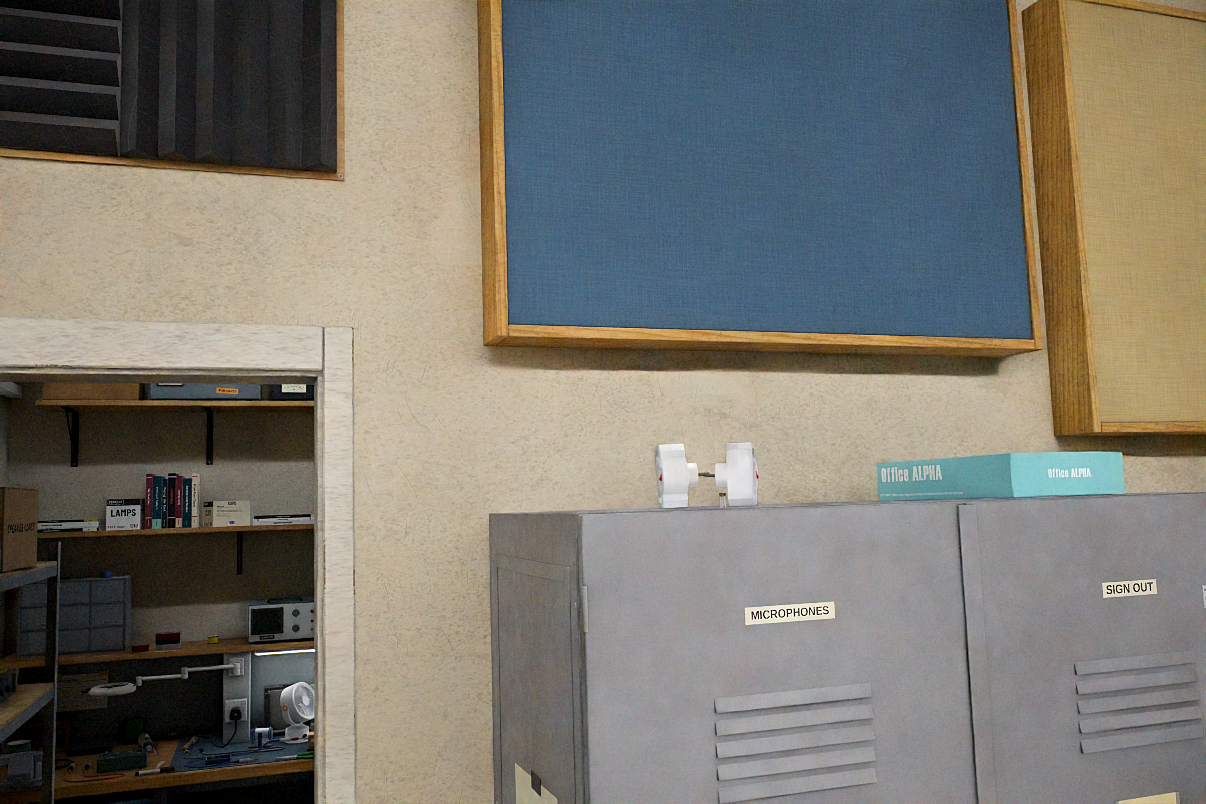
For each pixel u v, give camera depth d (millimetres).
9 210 1374
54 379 1428
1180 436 2005
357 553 1472
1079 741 1254
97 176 1414
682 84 1622
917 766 1176
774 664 1132
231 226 1465
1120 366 1852
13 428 4300
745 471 1462
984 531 1243
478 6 1611
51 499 4317
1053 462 1414
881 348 1717
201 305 1440
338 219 1516
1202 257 1948
